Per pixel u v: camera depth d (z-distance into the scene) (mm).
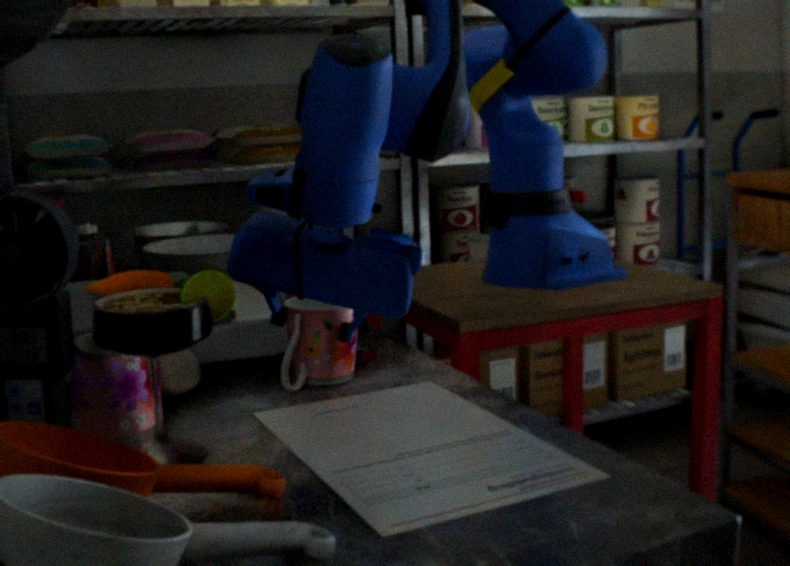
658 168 3463
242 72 2862
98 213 2751
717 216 3594
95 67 2706
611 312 1151
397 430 822
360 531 627
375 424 841
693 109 3498
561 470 708
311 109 847
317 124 844
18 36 1523
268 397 942
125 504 590
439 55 935
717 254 3614
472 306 1165
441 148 917
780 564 2084
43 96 2662
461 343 1092
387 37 3019
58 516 577
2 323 737
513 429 806
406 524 632
